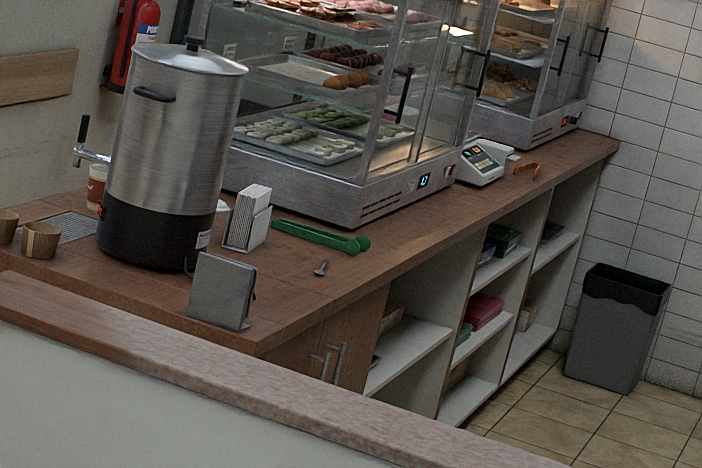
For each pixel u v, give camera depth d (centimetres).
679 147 602.2
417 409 469.2
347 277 343.8
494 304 529.8
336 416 174.5
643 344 591.3
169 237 313.6
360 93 393.5
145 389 180.4
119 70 616.9
